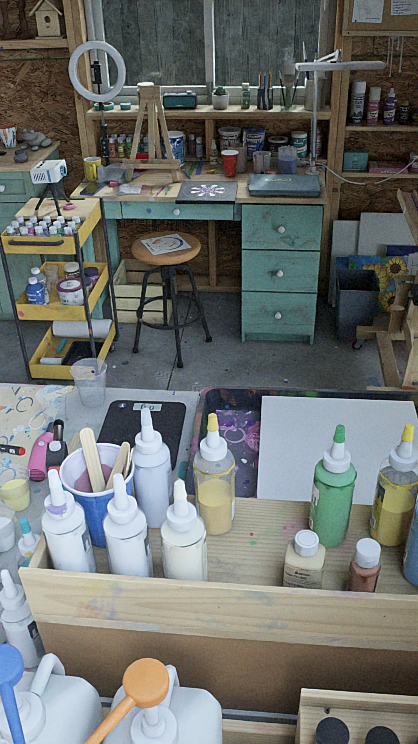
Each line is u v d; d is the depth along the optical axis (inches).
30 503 47.00
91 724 26.22
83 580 28.81
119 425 53.06
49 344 120.83
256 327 124.37
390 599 27.35
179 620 29.79
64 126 132.87
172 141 121.38
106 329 120.13
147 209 113.86
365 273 127.81
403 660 29.88
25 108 131.51
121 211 114.80
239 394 54.84
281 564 32.88
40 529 44.92
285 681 31.94
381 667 30.39
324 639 29.49
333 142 123.76
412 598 27.33
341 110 120.20
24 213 103.35
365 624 28.52
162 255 110.82
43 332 132.76
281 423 48.92
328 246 136.15
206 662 31.66
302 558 29.26
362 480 43.70
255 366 120.64
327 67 94.19
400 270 131.88
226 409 55.40
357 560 29.05
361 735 26.57
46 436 50.52
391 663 30.12
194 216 113.70
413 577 31.29
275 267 116.73
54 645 32.29
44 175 98.55
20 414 55.70
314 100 113.06
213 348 126.10
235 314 136.83
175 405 55.09
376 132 127.03
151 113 113.81
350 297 121.34
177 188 114.52
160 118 113.92
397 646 29.25
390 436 47.35
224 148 127.60
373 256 131.38
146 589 28.69
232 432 52.71
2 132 123.02
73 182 139.70
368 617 28.20
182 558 28.76
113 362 122.93
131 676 21.87
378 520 32.93
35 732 24.14
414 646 29.12
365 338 121.96
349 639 29.31
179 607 29.21
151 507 34.05
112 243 137.73
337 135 122.92
